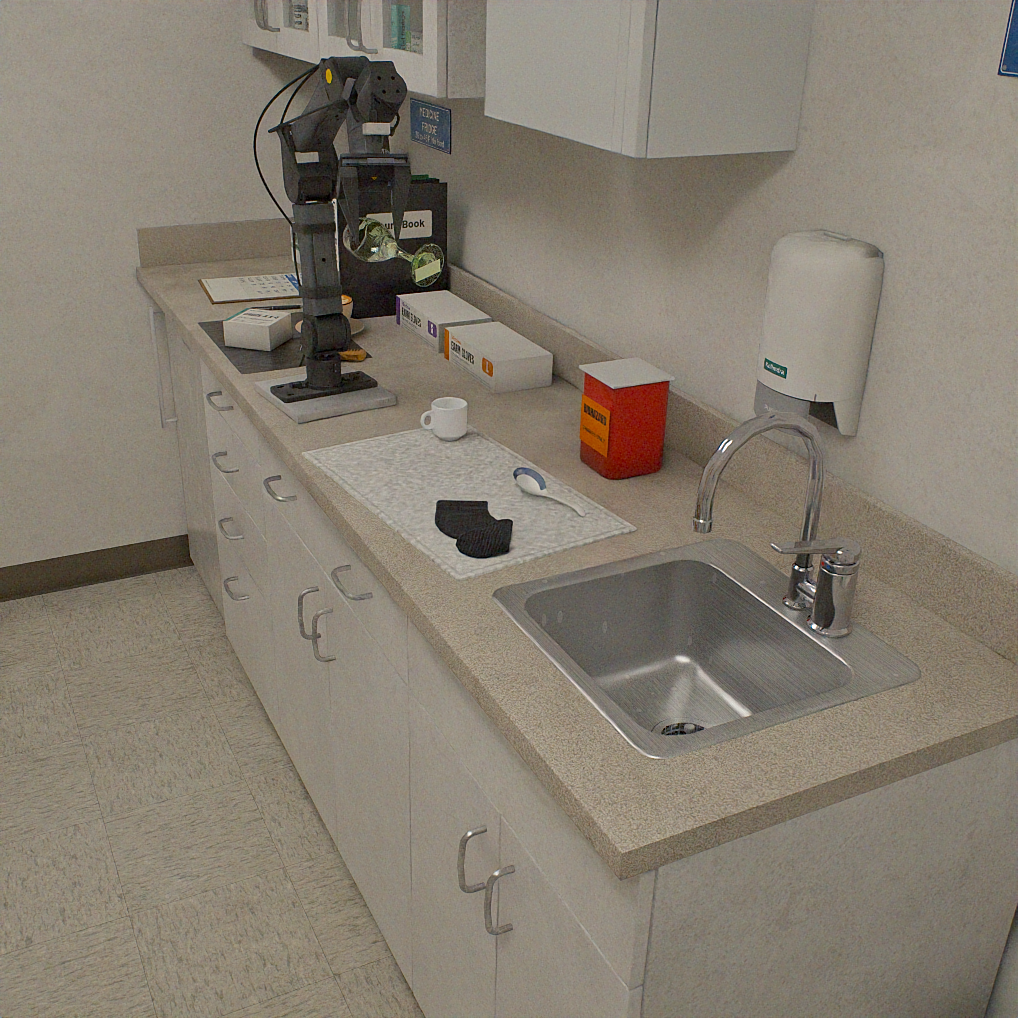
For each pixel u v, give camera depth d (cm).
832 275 150.4
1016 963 153.0
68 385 307.9
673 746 122.7
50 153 283.5
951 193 140.4
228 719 276.2
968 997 152.8
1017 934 152.0
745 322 180.7
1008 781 135.0
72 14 273.6
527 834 135.0
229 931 216.6
